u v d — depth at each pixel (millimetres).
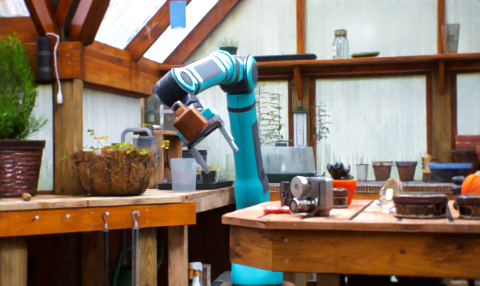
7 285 2854
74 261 3323
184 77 2068
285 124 4450
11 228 2822
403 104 4298
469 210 1591
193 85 2089
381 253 1568
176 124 1965
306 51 4427
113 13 3646
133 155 3121
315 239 1599
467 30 4225
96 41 3593
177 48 4589
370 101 4340
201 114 1980
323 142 4398
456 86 4216
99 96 3758
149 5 3907
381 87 4327
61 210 2913
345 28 4377
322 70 4297
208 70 2260
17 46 3346
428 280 2047
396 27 4312
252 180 2680
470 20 4223
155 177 3884
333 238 1591
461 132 4226
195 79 2144
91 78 3503
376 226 1555
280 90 4459
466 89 4223
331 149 4387
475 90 4212
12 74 3370
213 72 2279
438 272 1543
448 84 4178
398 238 1561
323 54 4404
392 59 4065
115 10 3640
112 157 3088
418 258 1552
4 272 2849
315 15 4417
